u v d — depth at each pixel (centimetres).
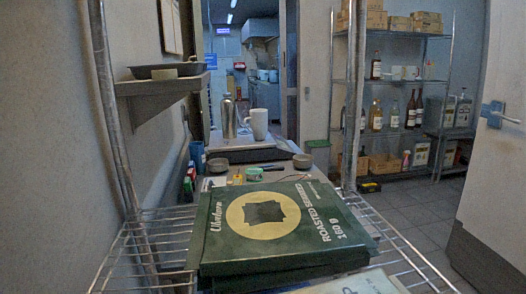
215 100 404.6
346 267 30.6
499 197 118.9
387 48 251.0
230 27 824.1
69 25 31.1
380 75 229.9
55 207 26.5
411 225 201.8
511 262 108.9
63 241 27.1
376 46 248.4
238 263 27.9
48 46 26.5
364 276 25.4
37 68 24.6
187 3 183.7
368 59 251.3
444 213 213.8
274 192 42.9
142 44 66.7
